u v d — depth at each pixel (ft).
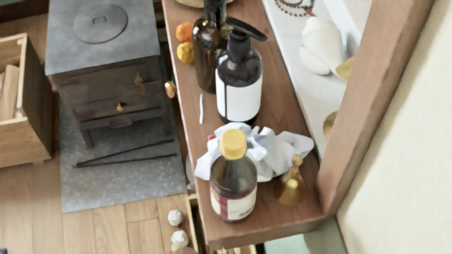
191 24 2.837
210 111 2.613
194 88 2.698
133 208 5.777
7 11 7.389
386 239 1.709
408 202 1.479
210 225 2.253
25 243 5.479
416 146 1.368
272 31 2.950
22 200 5.796
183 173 6.039
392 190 1.594
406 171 1.462
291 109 2.624
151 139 6.311
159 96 5.621
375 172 1.724
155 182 5.965
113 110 5.613
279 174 2.334
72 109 5.420
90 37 5.065
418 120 1.330
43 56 7.135
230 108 2.392
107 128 6.400
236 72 2.170
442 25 1.111
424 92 1.267
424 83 1.258
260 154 2.249
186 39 2.837
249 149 2.378
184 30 2.828
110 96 5.380
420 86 1.284
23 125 5.301
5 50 5.806
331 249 2.486
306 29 2.653
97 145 6.252
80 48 5.003
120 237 5.566
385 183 1.646
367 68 1.457
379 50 1.345
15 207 5.739
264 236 2.581
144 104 5.651
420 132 1.329
